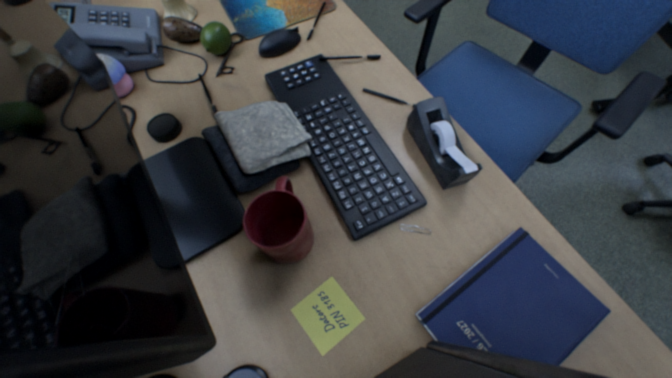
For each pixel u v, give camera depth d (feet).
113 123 1.179
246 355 1.238
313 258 1.410
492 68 3.137
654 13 2.202
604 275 3.613
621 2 2.288
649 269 3.627
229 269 1.400
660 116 4.628
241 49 2.079
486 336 1.179
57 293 0.494
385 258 1.398
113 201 0.834
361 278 1.361
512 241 1.345
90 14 2.015
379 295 1.326
